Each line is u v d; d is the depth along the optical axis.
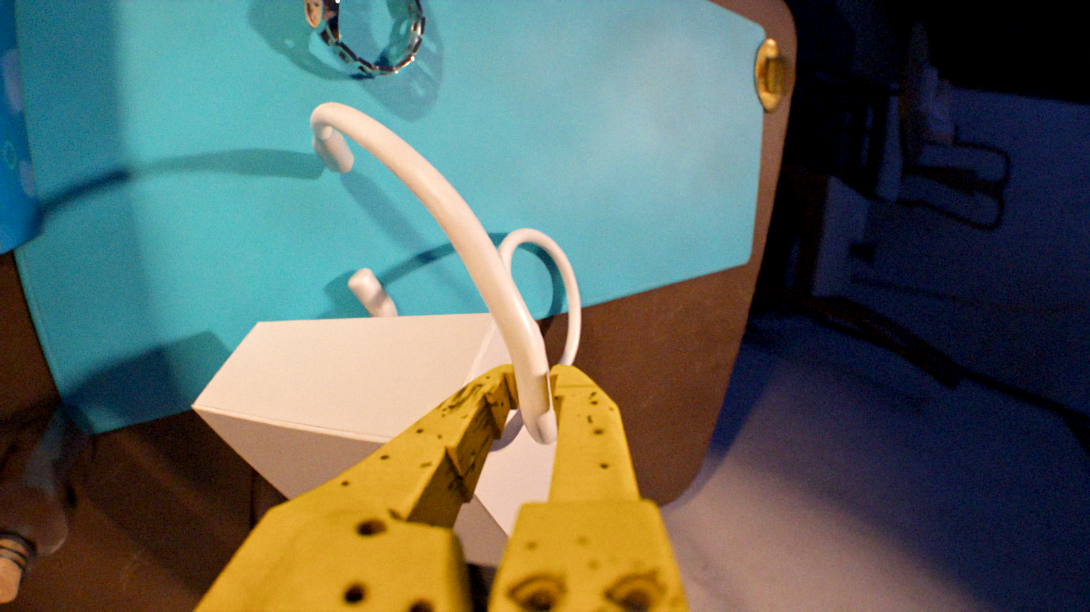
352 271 0.236
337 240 0.226
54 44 0.116
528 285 0.310
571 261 0.326
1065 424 1.310
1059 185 1.434
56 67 0.120
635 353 0.405
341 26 0.192
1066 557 0.474
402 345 0.151
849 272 1.572
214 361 0.201
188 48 0.154
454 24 0.226
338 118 0.121
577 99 0.289
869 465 0.808
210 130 0.172
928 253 2.023
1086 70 1.881
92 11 0.122
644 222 0.360
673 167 0.363
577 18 0.269
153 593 0.199
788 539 0.557
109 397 0.169
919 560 0.503
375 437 0.122
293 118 0.194
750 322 2.091
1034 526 0.575
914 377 1.683
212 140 0.174
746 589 0.457
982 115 1.712
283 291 0.216
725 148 0.401
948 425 1.115
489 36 0.240
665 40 0.319
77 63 0.125
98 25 0.125
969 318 1.844
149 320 0.176
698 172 0.385
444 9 0.220
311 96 0.196
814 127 2.057
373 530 0.056
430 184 0.104
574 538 0.050
